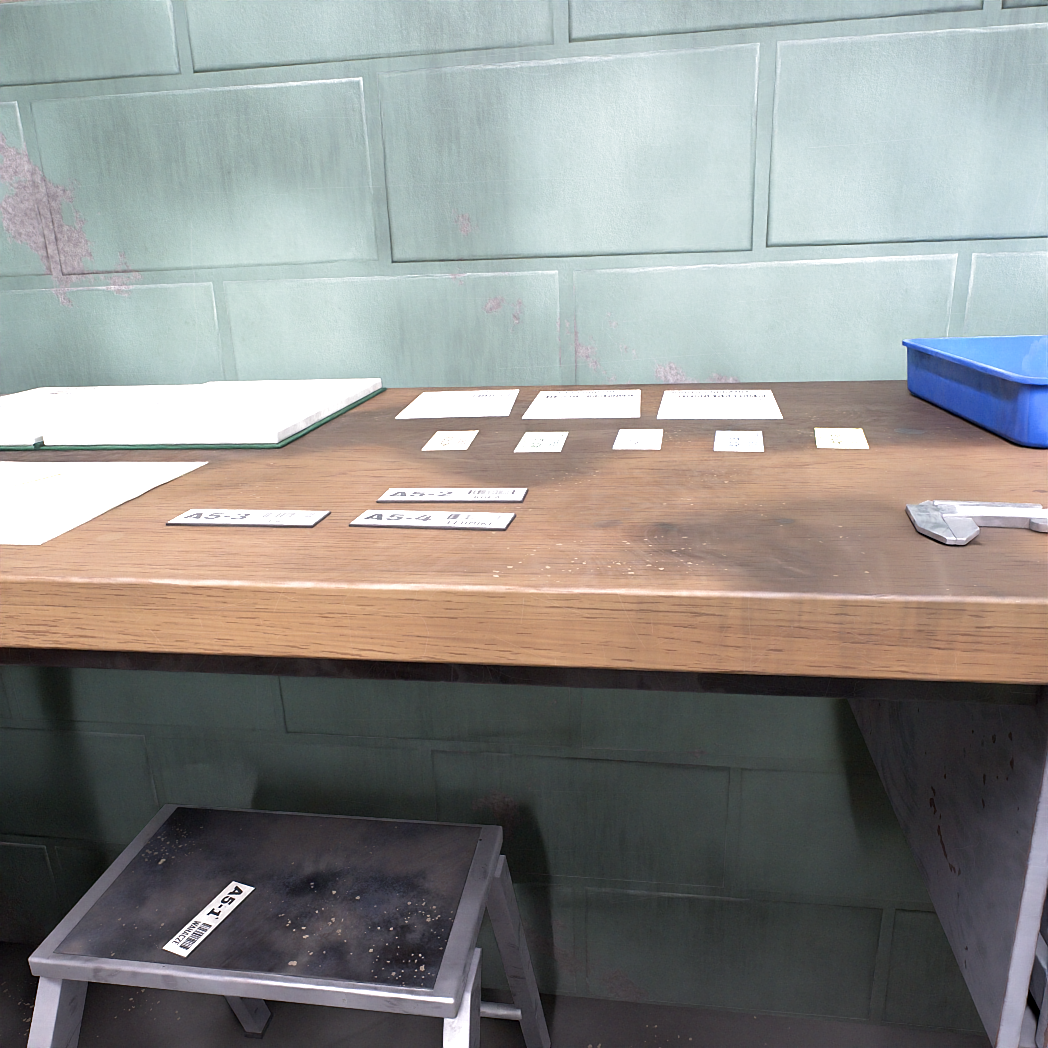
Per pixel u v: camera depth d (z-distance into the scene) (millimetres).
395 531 463
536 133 876
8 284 1017
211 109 919
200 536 467
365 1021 1197
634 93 851
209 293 983
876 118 826
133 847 869
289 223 944
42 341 1032
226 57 899
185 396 875
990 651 355
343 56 882
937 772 570
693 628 372
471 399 869
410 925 751
